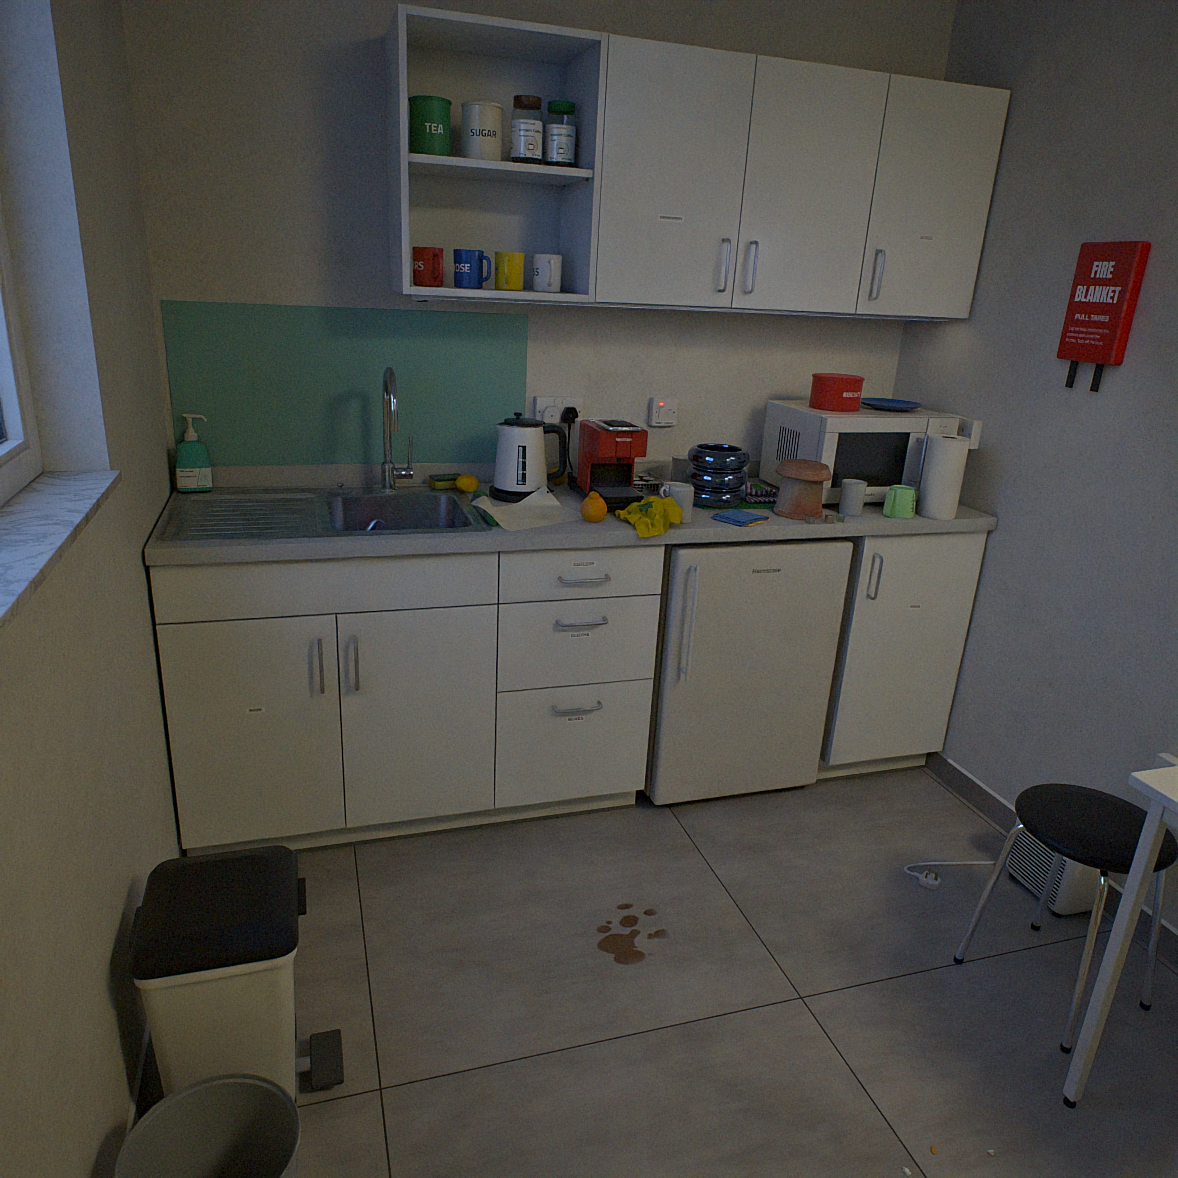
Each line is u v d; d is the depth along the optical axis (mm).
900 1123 1703
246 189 2285
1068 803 1964
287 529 2137
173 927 1465
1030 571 2519
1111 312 2180
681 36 2475
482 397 2638
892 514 2558
